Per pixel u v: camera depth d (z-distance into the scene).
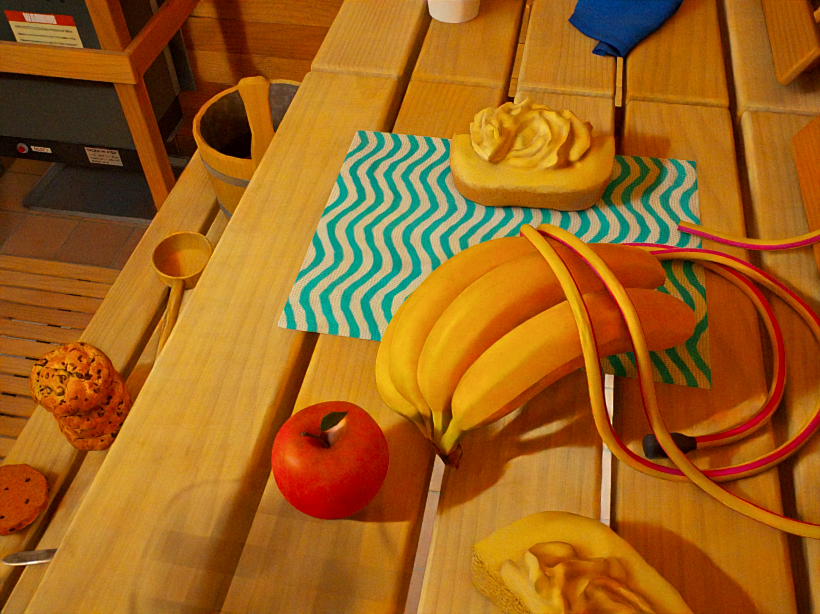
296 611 0.392
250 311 0.528
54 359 0.932
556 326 0.394
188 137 2.151
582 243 0.425
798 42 0.667
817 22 0.675
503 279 0.417
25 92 1.754
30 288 1.869
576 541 0.382
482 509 0.427
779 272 0.544
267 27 1.857
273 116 1.313
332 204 0.598
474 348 0.409
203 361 0.500
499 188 0.569
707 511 0.424
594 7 0.784
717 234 0.560
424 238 0.571
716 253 0.535
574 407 0.471
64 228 2.011
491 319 0.410
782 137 0.647
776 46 0.697
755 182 0.612
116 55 1.497
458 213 0.589
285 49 1.892
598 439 0.457
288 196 0.608
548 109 0.586
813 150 0.580
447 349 0.408
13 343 1.741
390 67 0.730
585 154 0.580
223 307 0.531
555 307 0.406
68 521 0.939
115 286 1.200
